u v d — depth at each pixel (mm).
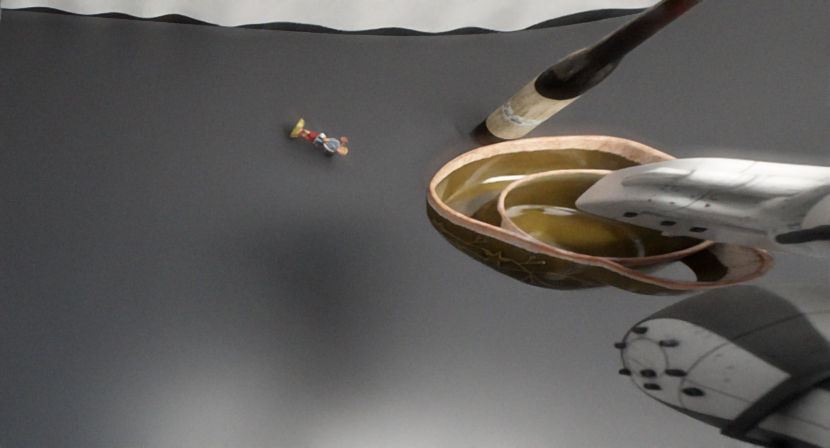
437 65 1139
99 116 1097
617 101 1103
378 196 1046
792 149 1061
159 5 1152
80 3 1154
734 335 452
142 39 1157
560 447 905
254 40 1159
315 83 1126
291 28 1309
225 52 1149
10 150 1070
